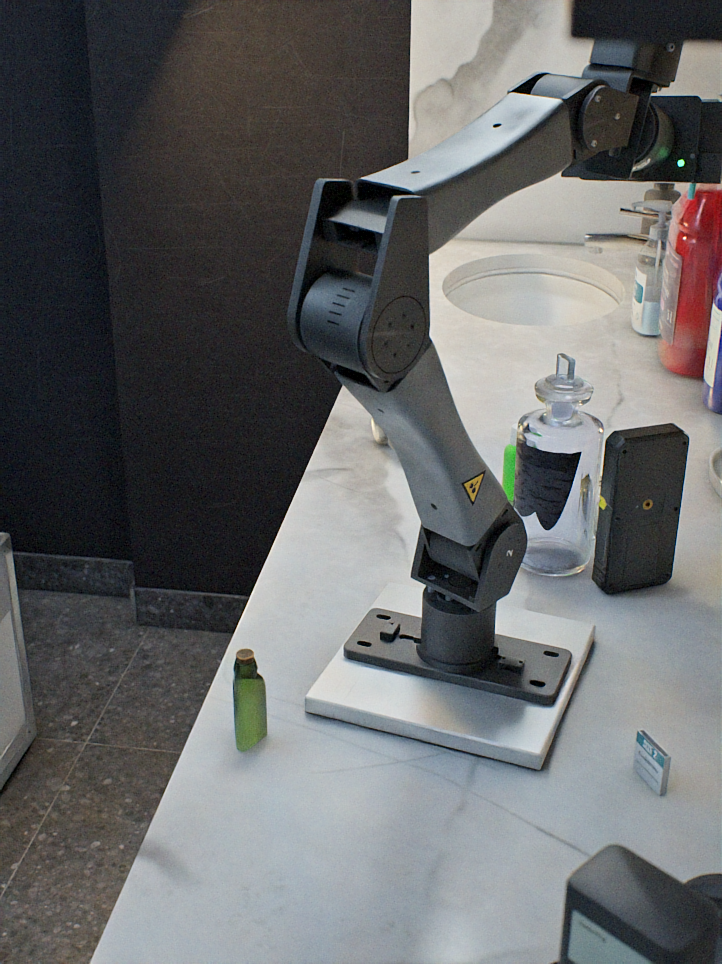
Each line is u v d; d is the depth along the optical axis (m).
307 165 2.391
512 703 1.025
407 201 0.800
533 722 1.002
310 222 0.846
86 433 2.853
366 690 1.041
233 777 0.967
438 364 0.885
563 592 1.218
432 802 0.941
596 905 0.555
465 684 1.045
